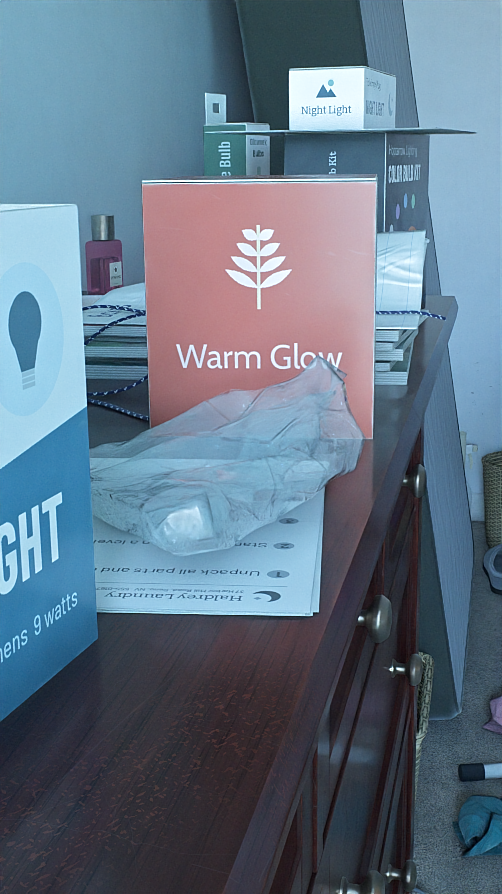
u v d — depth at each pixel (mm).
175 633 406
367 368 671
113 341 887
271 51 1859
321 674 387
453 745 2088
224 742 330
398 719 1272
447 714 2086
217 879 267
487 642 2527
